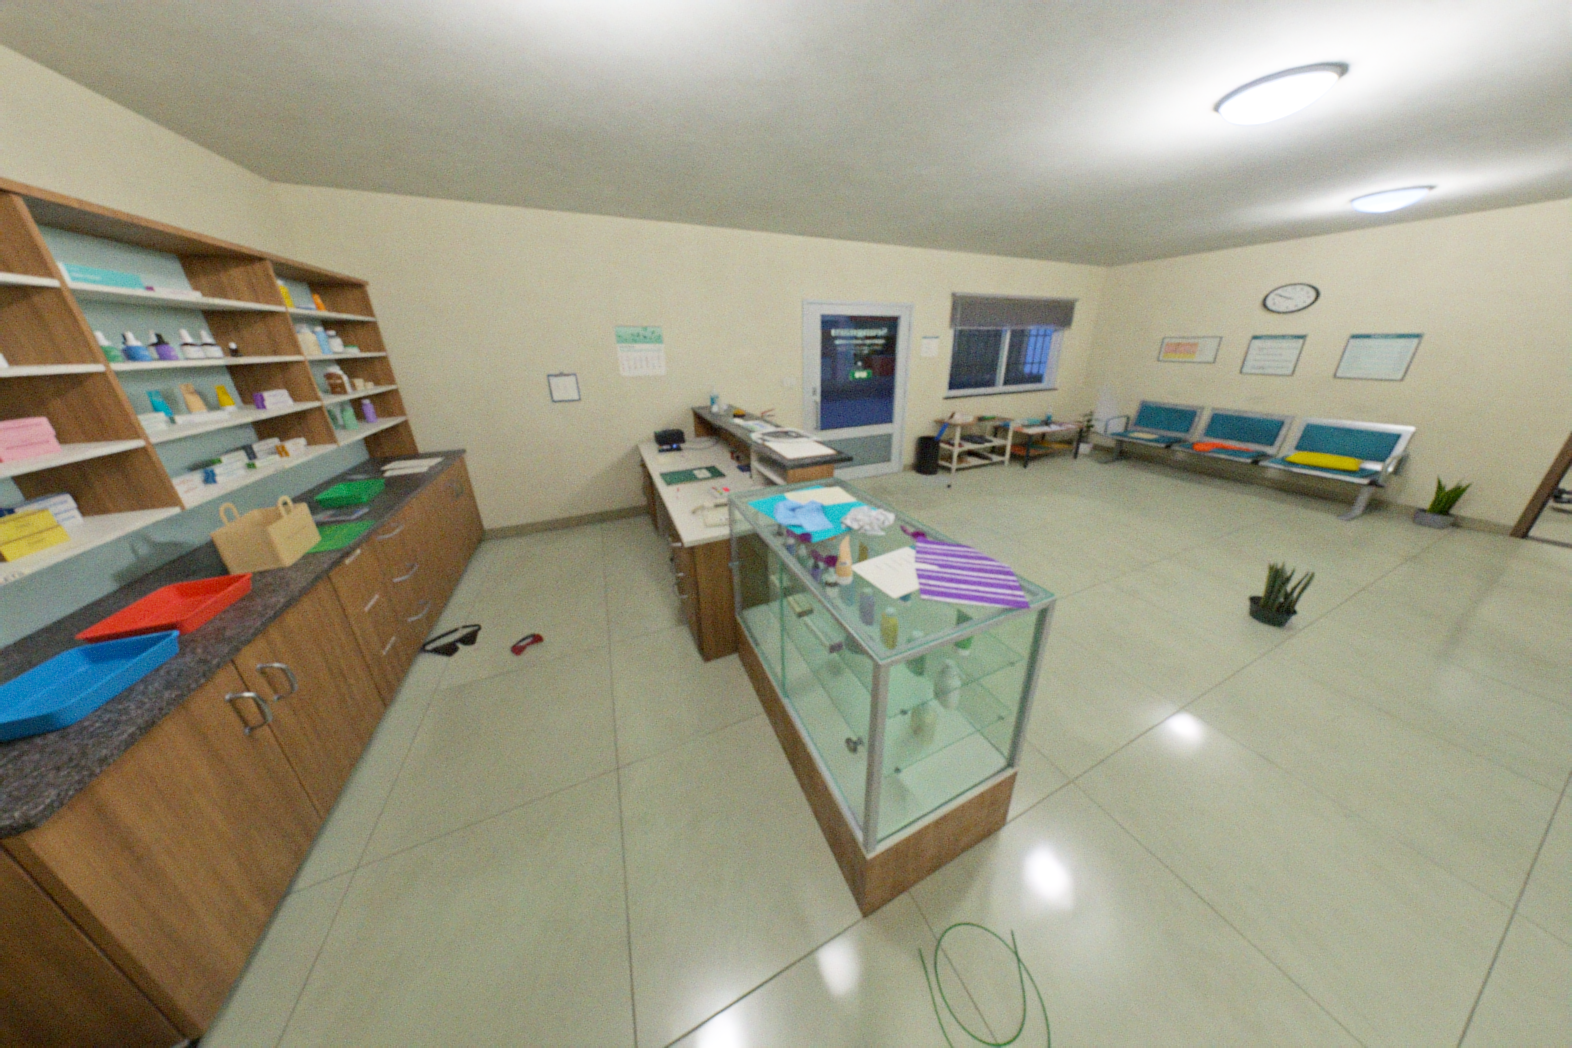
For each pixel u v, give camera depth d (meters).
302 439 1.621
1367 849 1.065
